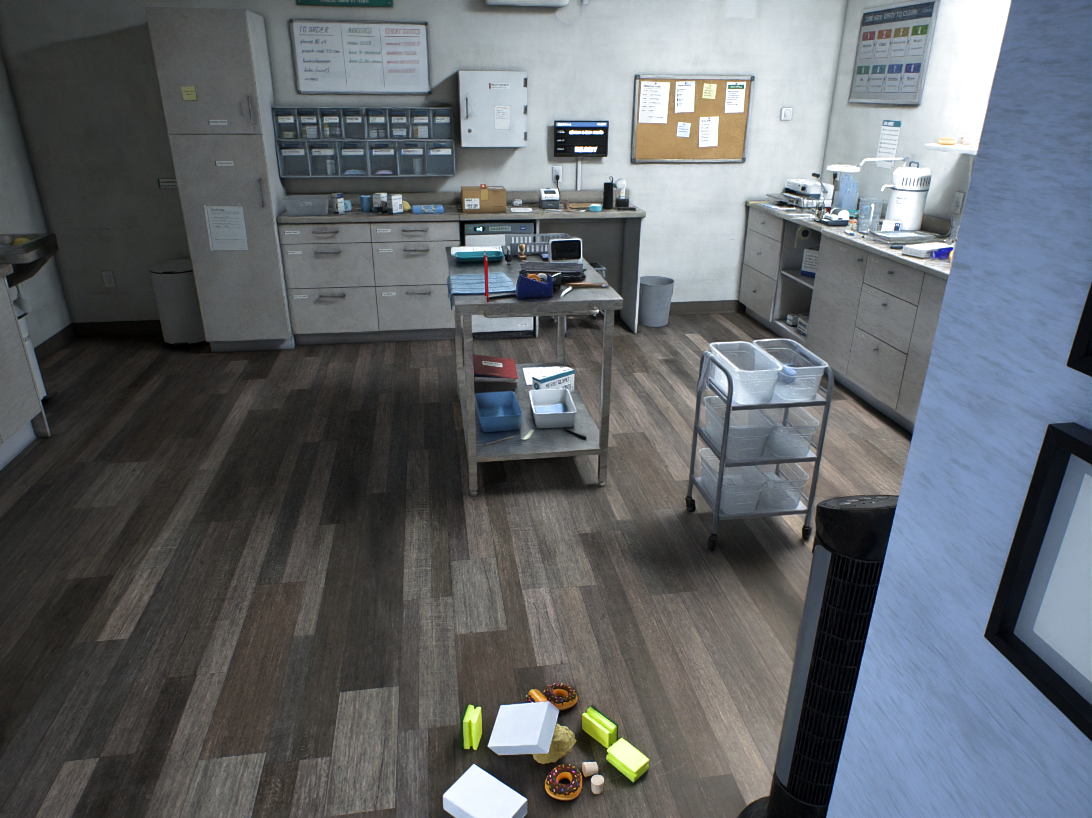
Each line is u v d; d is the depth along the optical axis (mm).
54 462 3634
